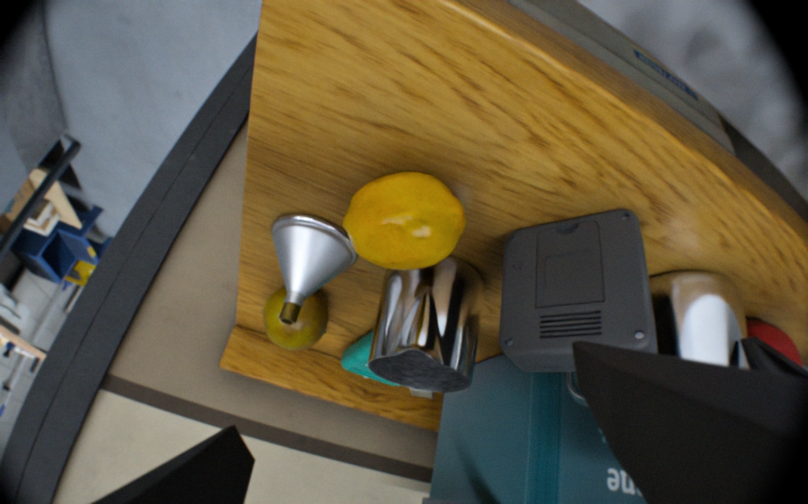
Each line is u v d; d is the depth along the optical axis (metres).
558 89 0.160
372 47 0.162
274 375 0.523
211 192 0.637
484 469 0.369
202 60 1.219
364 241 0.203
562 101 0.165
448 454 0.442
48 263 2.306
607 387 0.055
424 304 0.254
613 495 0.314
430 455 0.590
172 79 1.306
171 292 0.551
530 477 0.310
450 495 0.406
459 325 0.257
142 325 0.518
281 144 0.223
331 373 0.552
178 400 0.499
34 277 2.504
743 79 0.142
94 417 0.453
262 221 0.297
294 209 0.275
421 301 0.256
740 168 0.188
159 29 1.138
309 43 0.166
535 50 0.149
